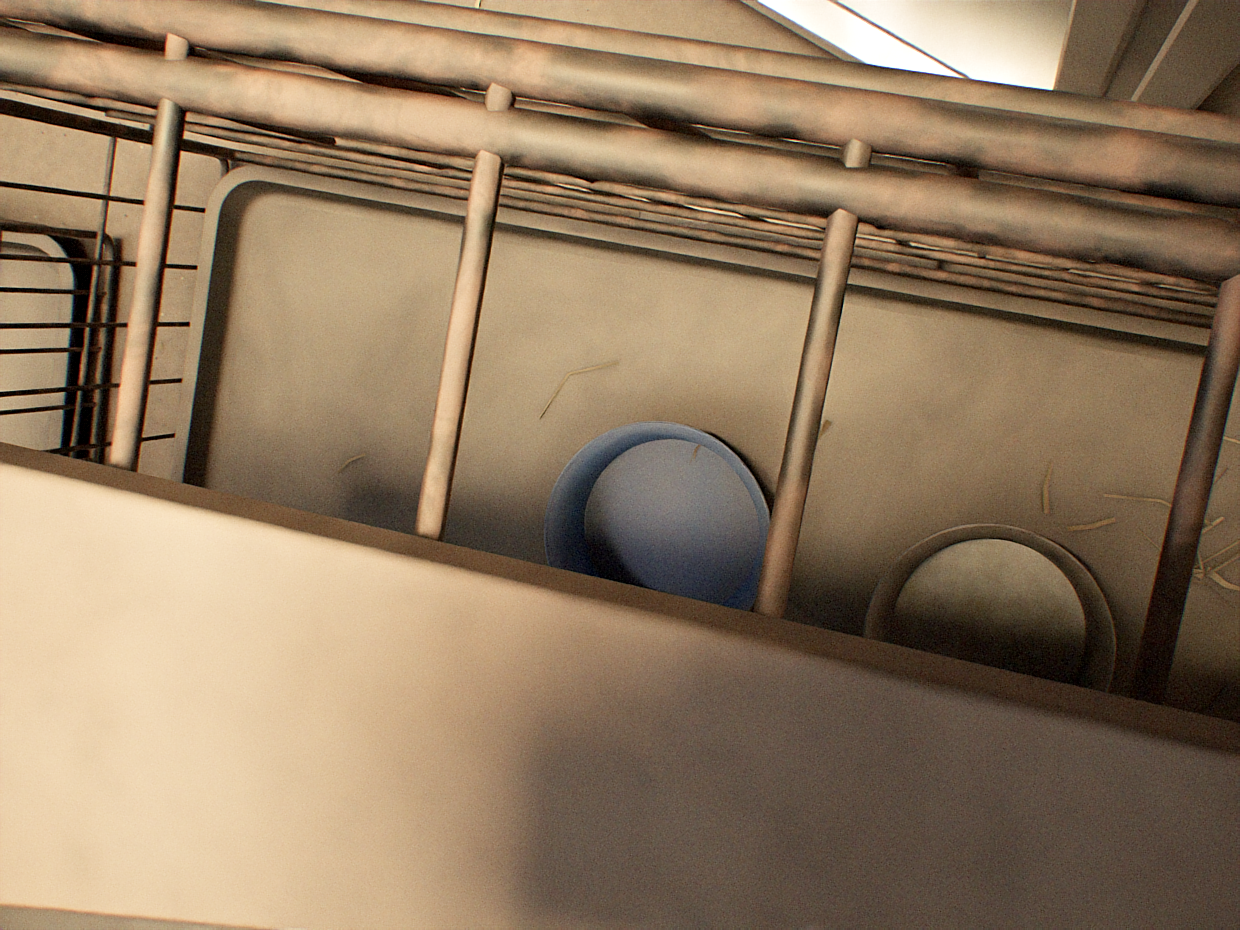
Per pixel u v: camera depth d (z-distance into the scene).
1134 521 0.873
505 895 0.149
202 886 0.157
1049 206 0.144
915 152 0.148
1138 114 0.192
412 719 0.149
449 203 0.929
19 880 0.162
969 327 0.886
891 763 0.138
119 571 0.156
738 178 0.151
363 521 0.991
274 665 0.152
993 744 0.136
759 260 0.886
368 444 0.985
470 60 0.156
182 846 0.157
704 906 0.144
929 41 0.748
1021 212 0.144
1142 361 0.864
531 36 0.211
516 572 0.150
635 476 0.940
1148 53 0.398
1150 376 0.864
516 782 0.147
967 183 0.147
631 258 0.929
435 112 0.158
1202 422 0.143
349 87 0.161
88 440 1.053
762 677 0.140
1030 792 0.135
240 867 0.156
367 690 0.150
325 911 0.154
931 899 0.138
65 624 0.158
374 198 0.941
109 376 1.044
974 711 0.136
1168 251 0.141
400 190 0.936
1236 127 0.190
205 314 0.977
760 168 0.150
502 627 0.146
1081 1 0.351
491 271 0.954
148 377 0.172
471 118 0.157
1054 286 0.887
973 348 0.886
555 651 0.145
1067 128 0.143
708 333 0.924
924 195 0.146
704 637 0.142
